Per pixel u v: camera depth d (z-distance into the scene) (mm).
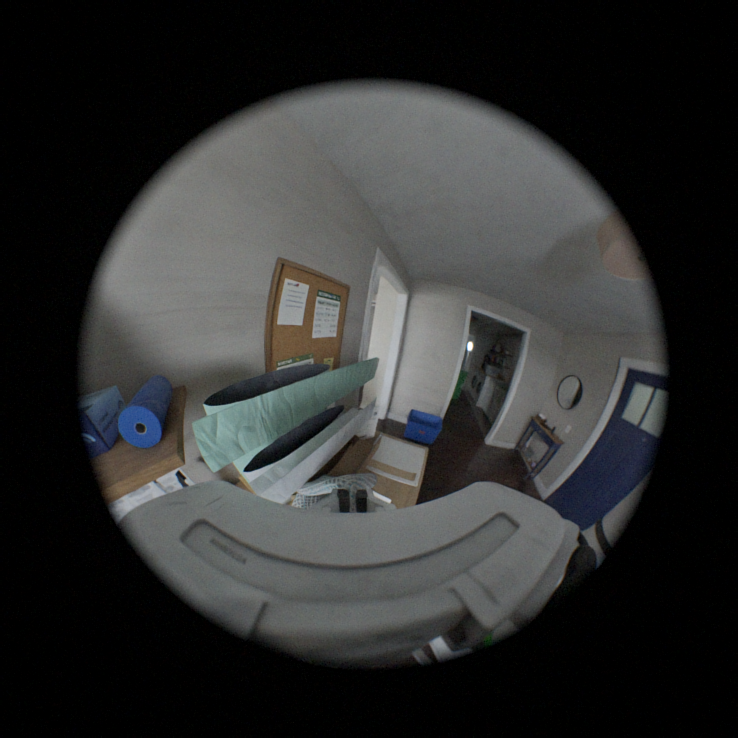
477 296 1485
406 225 654
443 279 1535
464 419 2676
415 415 2275
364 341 1042
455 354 1860
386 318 2174
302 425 283
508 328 1824
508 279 775
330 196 264
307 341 559
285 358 475
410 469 561
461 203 270
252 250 197
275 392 113
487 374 3160
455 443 1920
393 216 570
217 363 231
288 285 375
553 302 513
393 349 2116
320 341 634
